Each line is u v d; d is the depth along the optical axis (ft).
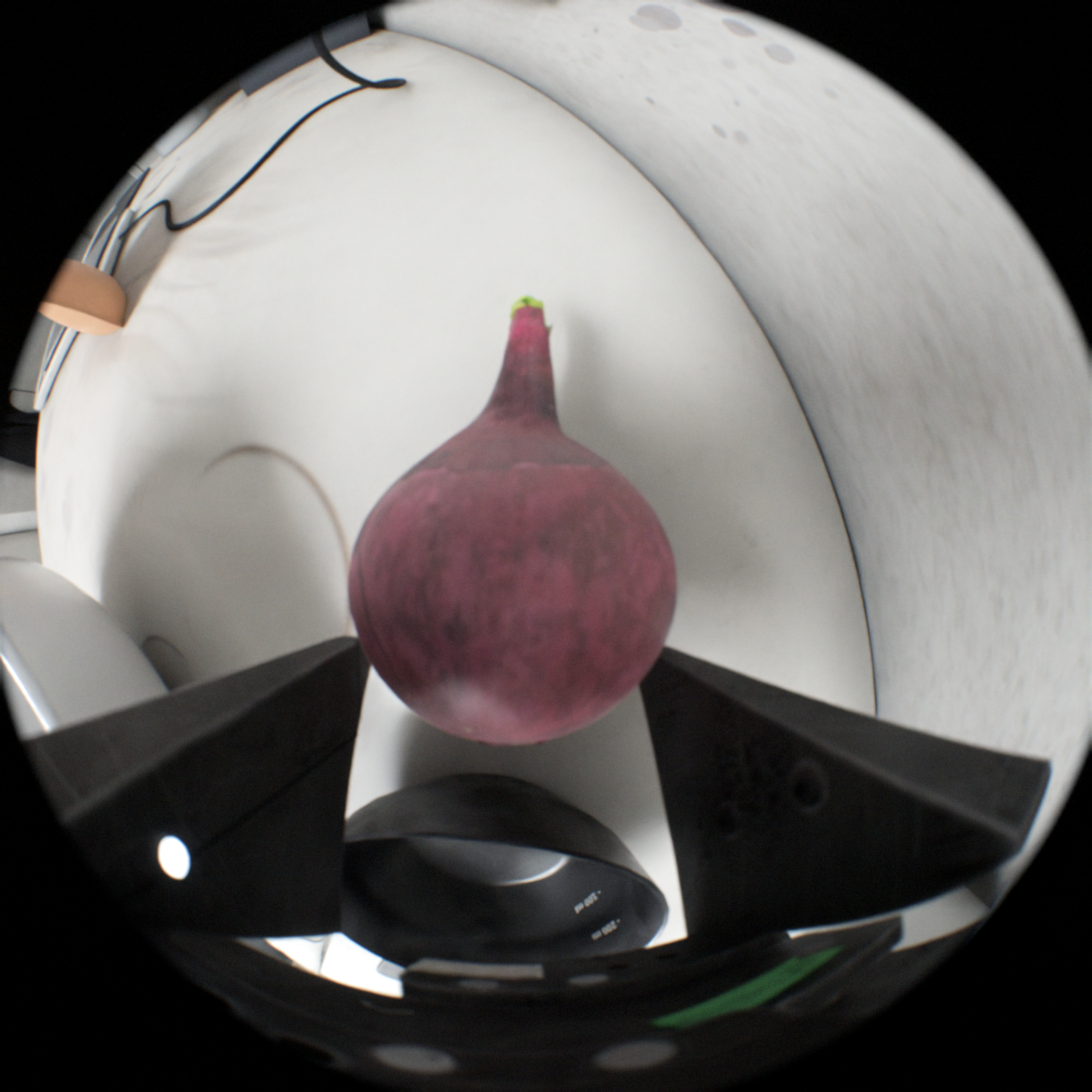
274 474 0.381
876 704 0.497
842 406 0.362
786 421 0.424
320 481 0.388
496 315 0.386
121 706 0.164
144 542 0.363
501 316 0.387
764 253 0.324
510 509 0.192
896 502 0.339
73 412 0.290
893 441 0.306
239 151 0.263
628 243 0.387
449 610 0.181
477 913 0.398
